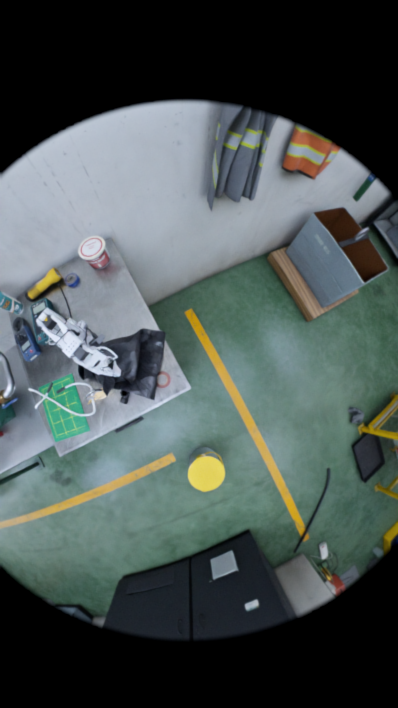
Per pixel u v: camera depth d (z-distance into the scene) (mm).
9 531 1383
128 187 558
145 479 1471
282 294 1610
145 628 712
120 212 652
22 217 437
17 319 681
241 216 1002
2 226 413
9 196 342
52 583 1327
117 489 1460
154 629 696
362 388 1542
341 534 1409
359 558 1363
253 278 1620
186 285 1566
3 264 541
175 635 623
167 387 689
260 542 1418
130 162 463
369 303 1618
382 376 1553
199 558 1304
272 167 675
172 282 1410
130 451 1490
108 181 497
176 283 1454
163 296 1552
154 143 423
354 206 1262
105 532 1420
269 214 1075
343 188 950
